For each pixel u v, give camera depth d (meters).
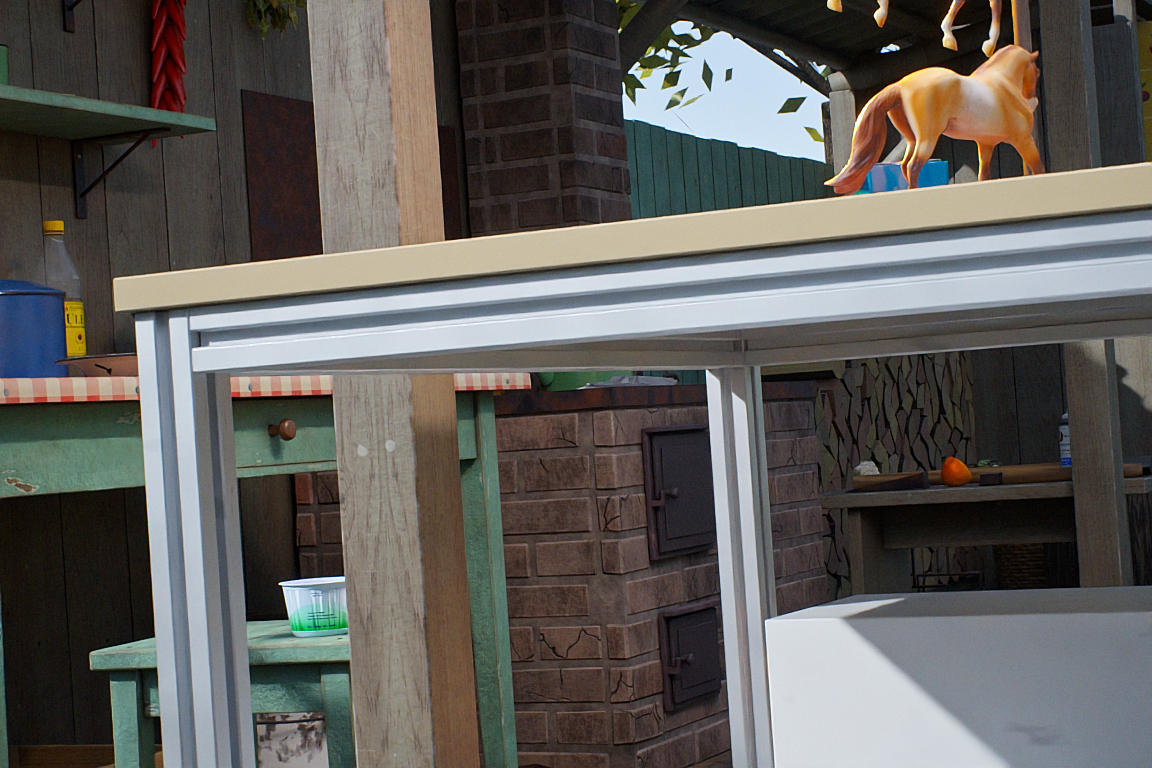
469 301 1.579
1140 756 2.072
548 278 1.552
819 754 2.209
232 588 1.709
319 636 2.515
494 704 3.764
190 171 4.226
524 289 1.560
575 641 4.163
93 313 3.942
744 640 2.653
